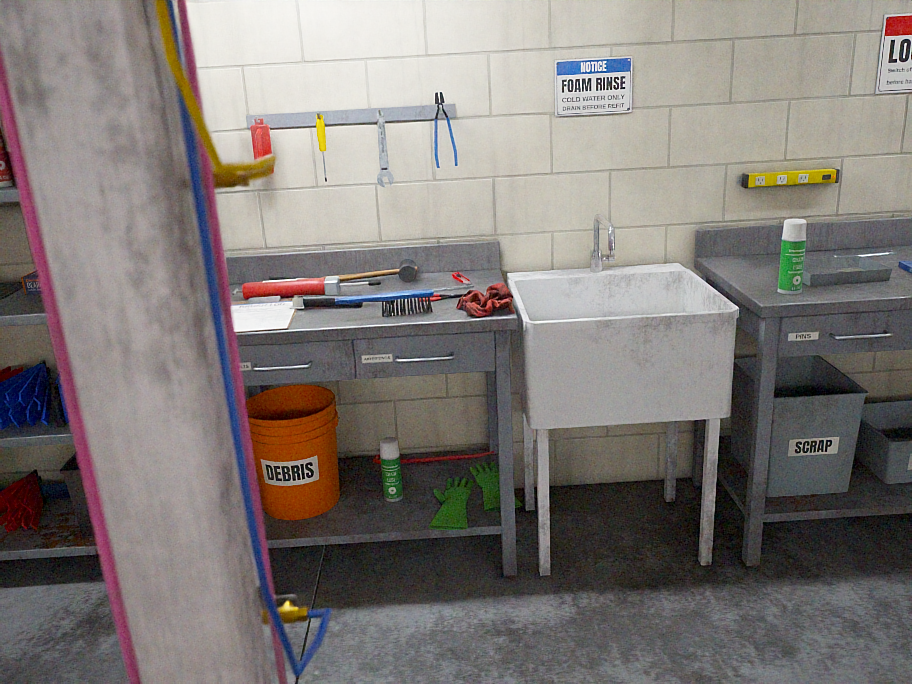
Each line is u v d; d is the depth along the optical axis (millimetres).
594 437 3131
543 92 2707
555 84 2695
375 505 2734
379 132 2680
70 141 613
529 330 2345
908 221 2850
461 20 2625
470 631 2403
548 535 2594
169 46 607
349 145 2743
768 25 2660
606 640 2335
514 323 2327
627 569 2652
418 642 2370
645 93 2718
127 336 664
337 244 2852
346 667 2286
